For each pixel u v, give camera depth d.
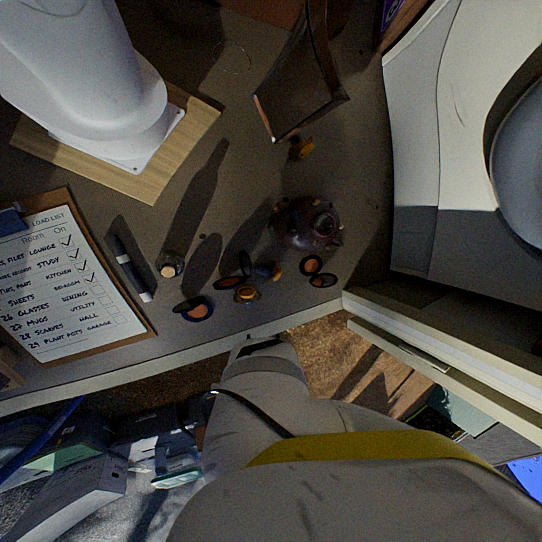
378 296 0.427
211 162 0.274
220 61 0.212
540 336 0.196
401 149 0.354
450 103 0.232
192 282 0.336
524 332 0.251
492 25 0.186
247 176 0.302
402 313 0.351
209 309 0.362
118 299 0.291
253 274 0.376
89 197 0.231
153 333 0.339
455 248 0.342
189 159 0.261
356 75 0.288
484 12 0.189
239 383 0.133
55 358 0.279
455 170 0.283
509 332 0.262
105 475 0.939
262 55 0.226
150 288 0.312
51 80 0.095
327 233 0.282
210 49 0.201
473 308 0.349
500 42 0.184
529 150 0.173
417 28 0.228
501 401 0.225
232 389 0.129
